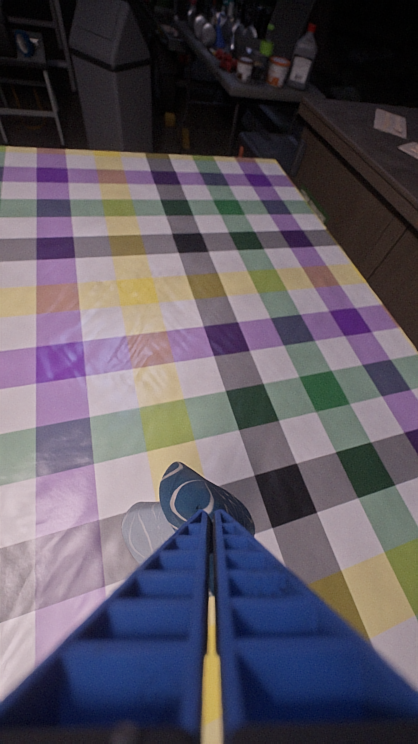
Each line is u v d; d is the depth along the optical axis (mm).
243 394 464
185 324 519
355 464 433
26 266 529
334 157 867
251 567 92
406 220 704
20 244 555
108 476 370
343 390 499
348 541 376
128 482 370
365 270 845
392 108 979
